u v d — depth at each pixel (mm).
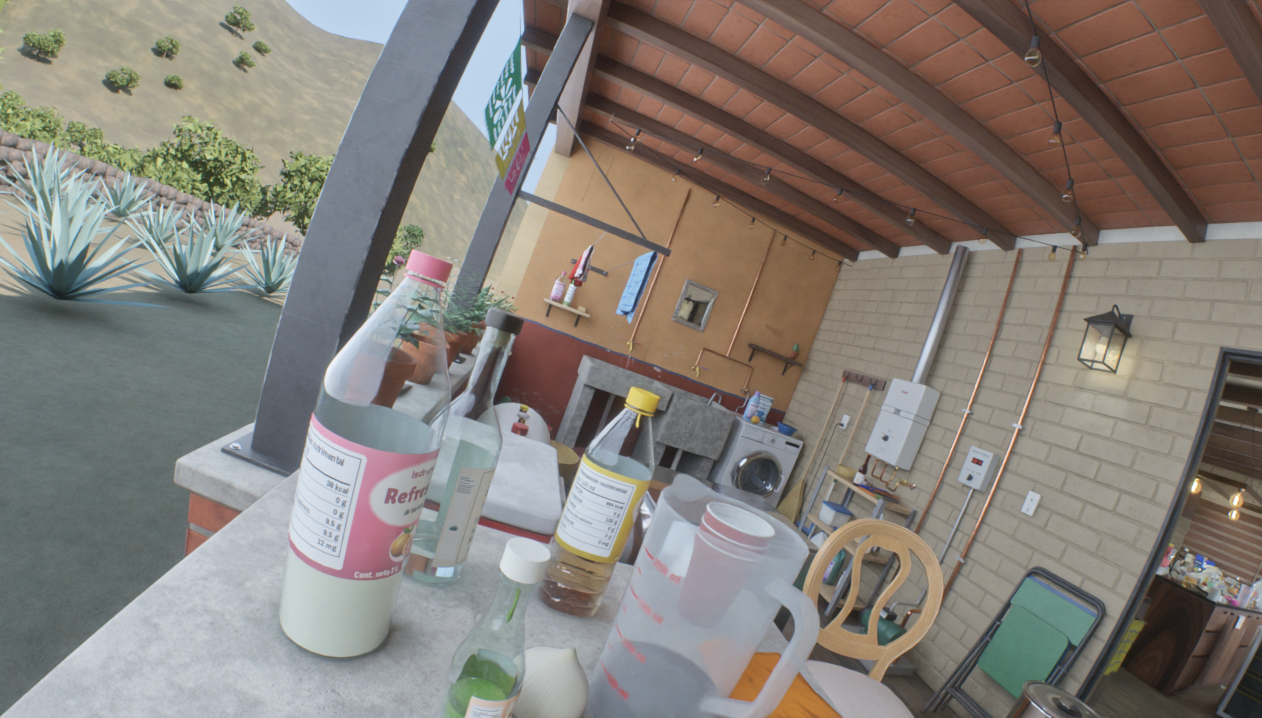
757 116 2780
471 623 465
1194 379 1570
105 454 1490
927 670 2364
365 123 612
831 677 1324
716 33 2101
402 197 694
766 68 2246
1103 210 2018
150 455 1662
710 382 4644
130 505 1342
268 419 642
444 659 399
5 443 1164
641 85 2738
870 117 2306
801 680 561
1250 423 3554
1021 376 2495
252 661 295
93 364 2028
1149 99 1251
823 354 4576
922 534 2801
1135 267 1957
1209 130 1185
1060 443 2139
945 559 2571
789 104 2336
